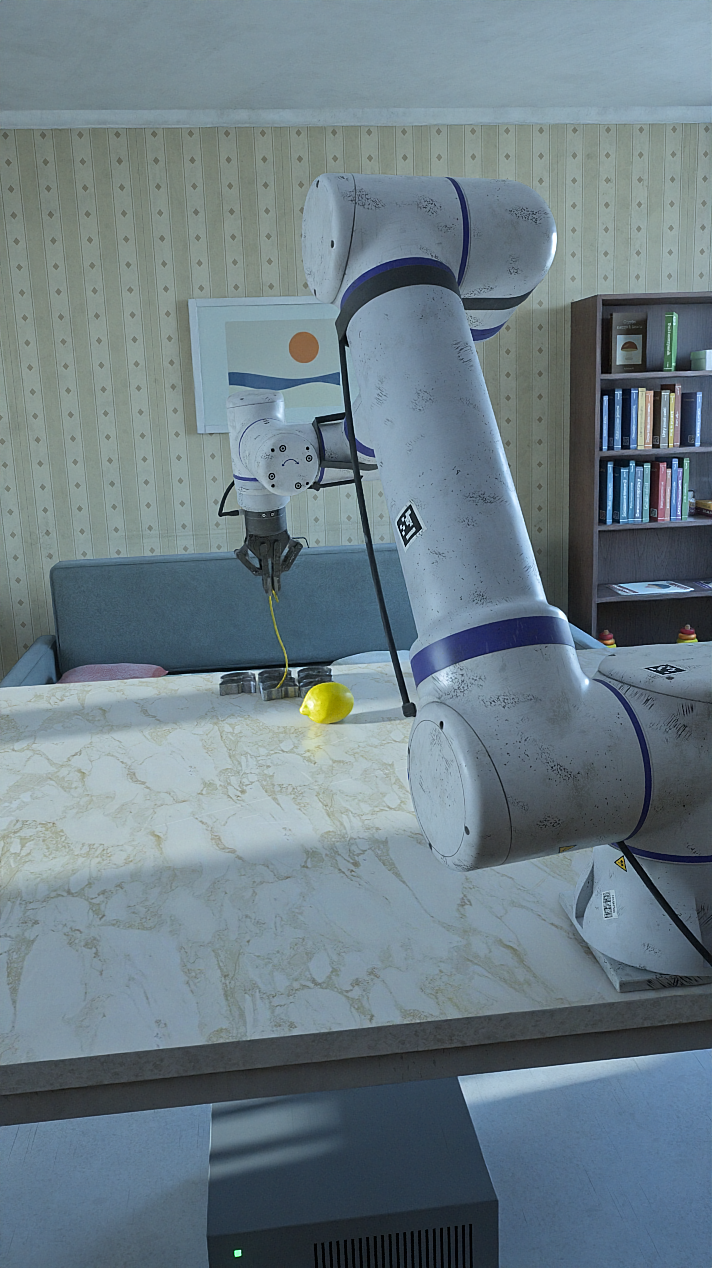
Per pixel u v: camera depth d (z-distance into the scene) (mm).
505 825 862
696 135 3922
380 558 3867
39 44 2952
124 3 2679
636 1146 1663
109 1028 930
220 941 1075
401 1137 1477
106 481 3945
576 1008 938
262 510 1772
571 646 946
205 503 4009
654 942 957
